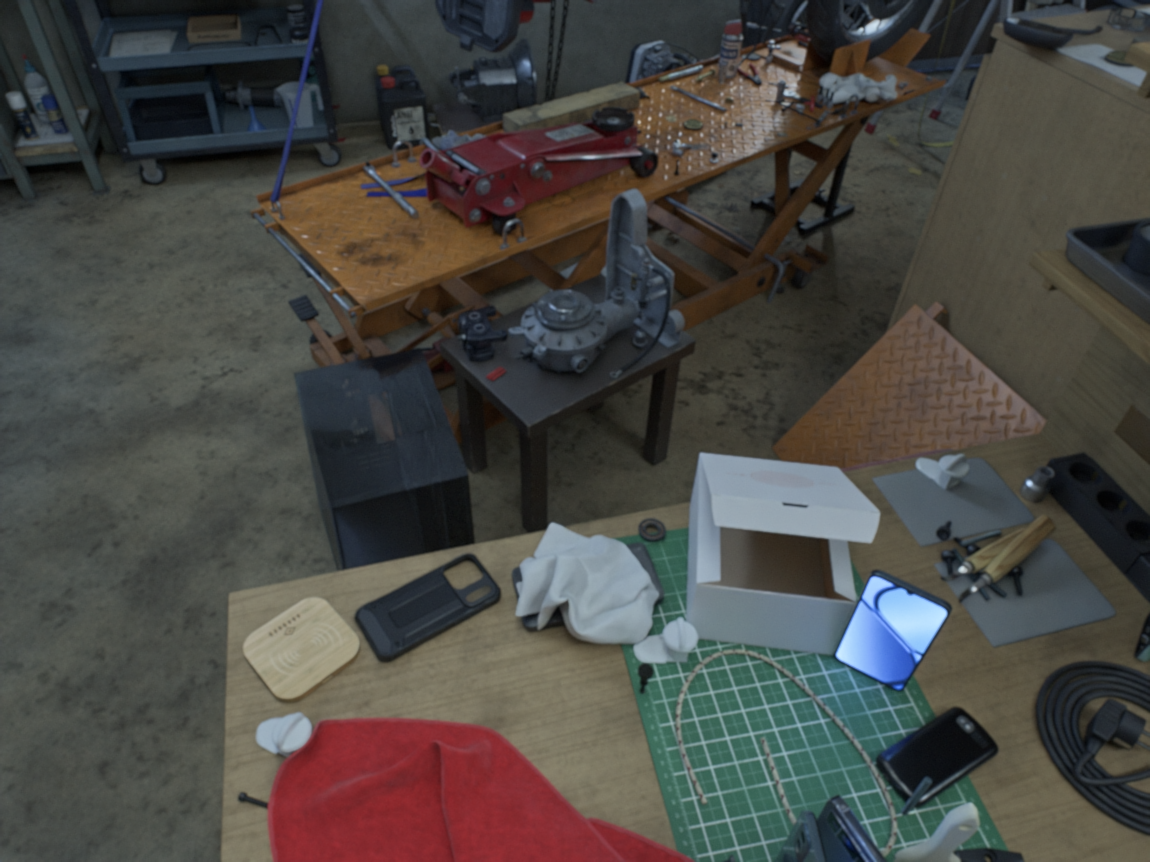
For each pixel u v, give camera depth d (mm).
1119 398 1032
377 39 3589
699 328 2726
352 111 3768
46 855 1526
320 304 2782
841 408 2196
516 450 2304
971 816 609
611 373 1886
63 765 1647
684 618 935
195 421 2363
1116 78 1549
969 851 734
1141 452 1014
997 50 1768
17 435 2309
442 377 2486
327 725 831
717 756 820
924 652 809
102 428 2335
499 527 2105
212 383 2482
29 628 1869
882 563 999
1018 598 965
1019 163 1781
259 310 2751
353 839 758
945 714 844
